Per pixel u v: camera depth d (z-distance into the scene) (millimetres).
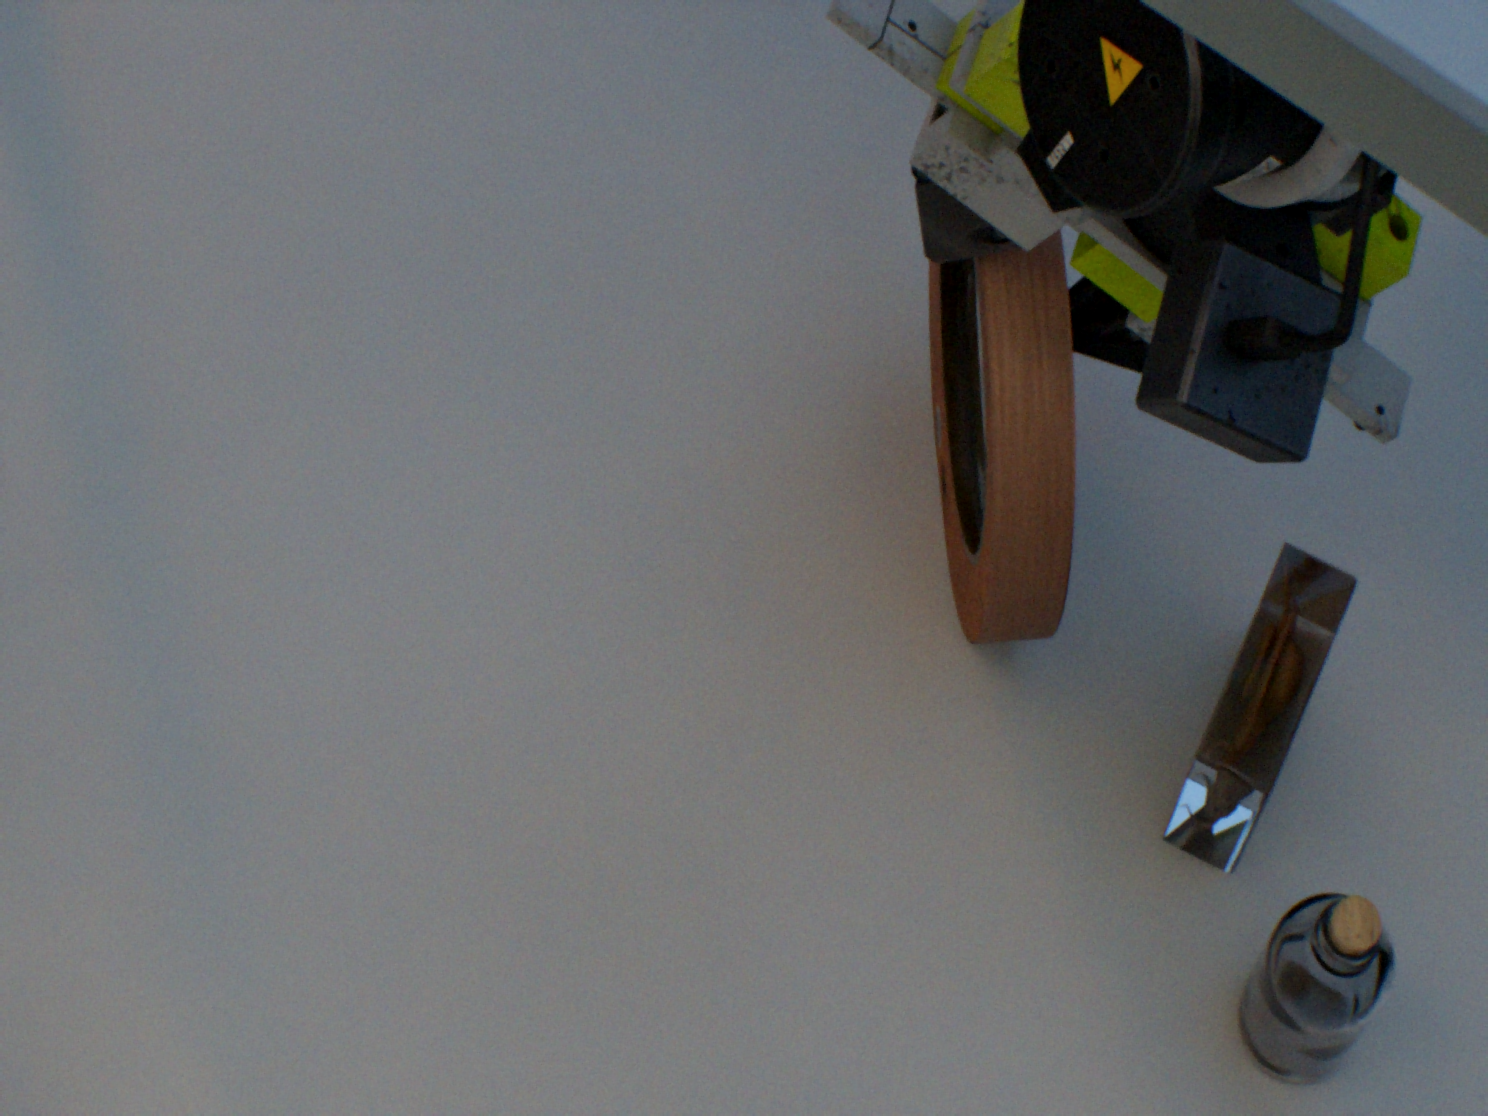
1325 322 793
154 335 1076
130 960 994
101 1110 975
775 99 1116
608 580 1046
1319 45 271
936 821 1018
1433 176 275
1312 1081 988
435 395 1070
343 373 1072
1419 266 1098
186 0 1126
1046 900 1009
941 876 1011
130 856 1007
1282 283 788
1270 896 1011
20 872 1004
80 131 1105
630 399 1071
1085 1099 985
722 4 1130
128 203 1095
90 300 1081
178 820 1012
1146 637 1043
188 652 1033
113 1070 980
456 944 999
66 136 1105
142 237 1090
